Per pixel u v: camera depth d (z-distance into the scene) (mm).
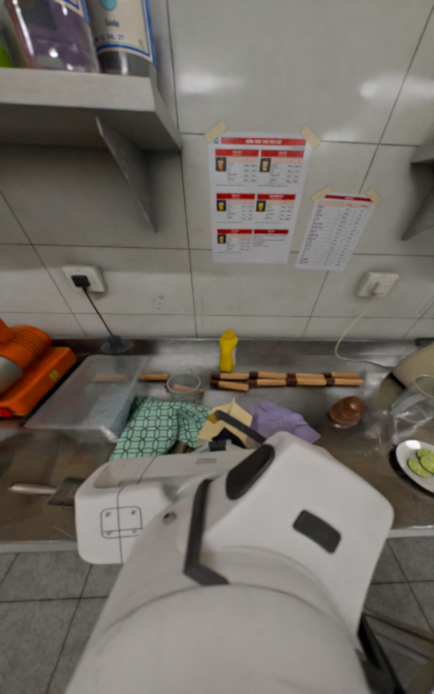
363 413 633
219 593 63
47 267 614
